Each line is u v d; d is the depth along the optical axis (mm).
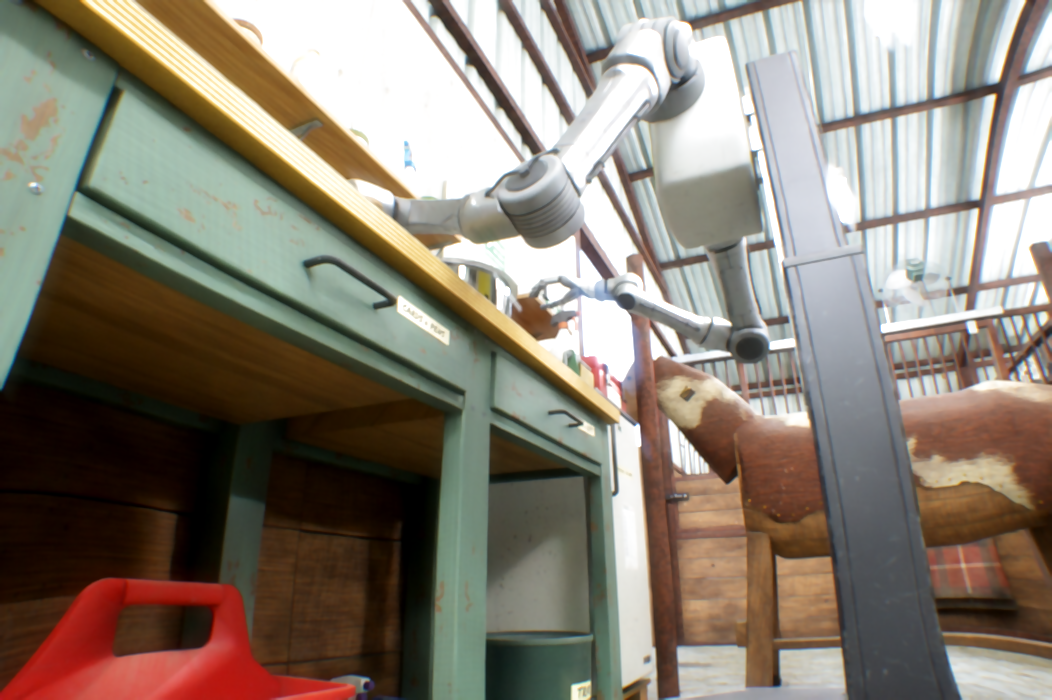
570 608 1643
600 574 1458
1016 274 6067
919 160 5241
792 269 918
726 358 5074
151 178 501
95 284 598
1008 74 4396
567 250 3553
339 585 1437
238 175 596
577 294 1631
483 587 917
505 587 1737
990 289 6188
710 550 4615
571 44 4487
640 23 992
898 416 788
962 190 5411
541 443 1220
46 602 865
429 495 1725
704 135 1027
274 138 621
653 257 6292
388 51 2047
